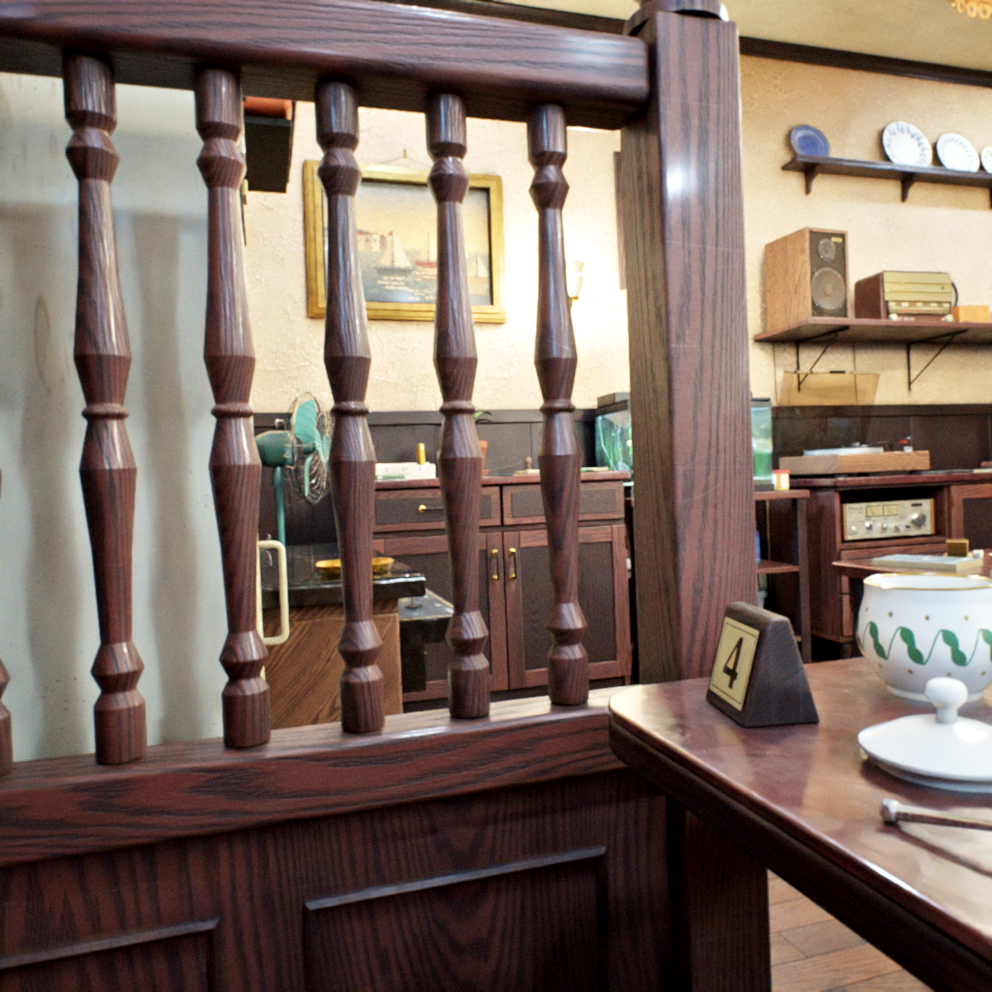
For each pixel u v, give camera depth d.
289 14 0.502
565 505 0.575
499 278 3.013
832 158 3.370
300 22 0.504
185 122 0.596
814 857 0.297
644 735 0.425
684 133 0.577
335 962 0.530
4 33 0.461
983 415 3.737
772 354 3.409
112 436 0.490
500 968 0.563
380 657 1.254
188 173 0.597
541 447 0.580
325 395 2.866
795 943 1.291
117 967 0.491
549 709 0.571
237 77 0.514
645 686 0.510
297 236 2.836
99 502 0.485
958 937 0.235
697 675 0.582
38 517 0.568
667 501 0.586
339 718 1.235
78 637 0.576
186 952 0.503
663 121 0.573
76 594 0.576
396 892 0.535
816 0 3.091
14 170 0.563
